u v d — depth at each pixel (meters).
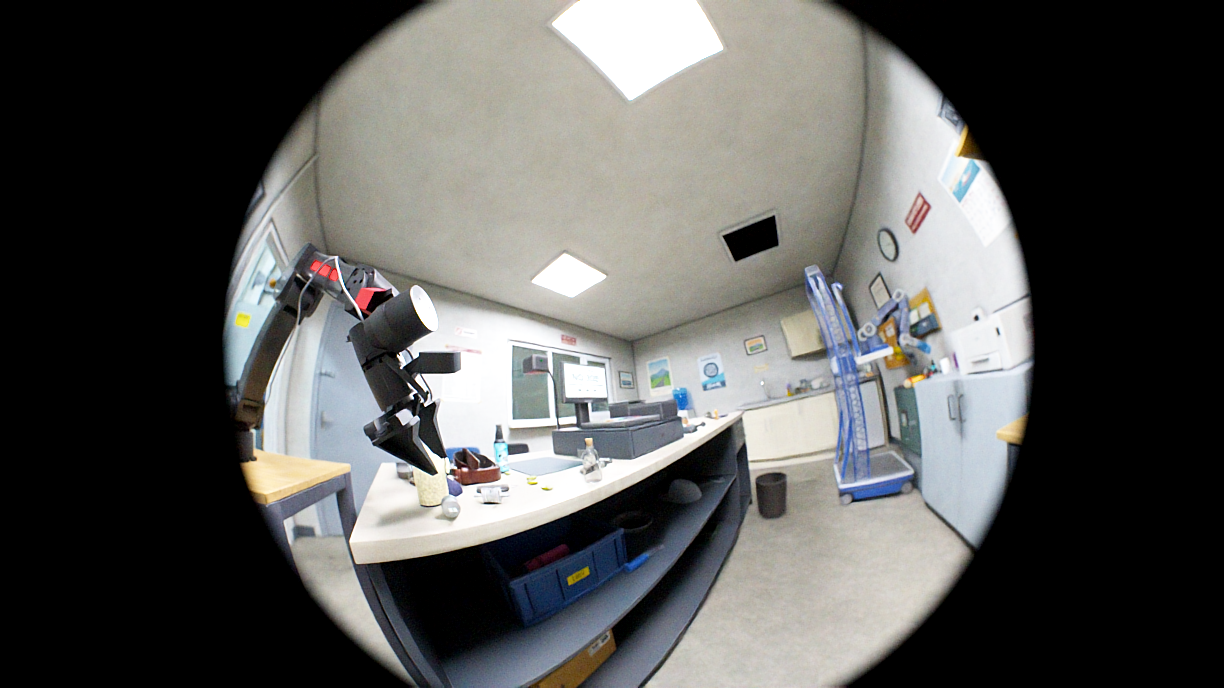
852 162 0.922
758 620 0.447
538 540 0.627
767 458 2.436
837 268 2.371
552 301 2.801
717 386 3.594
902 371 1.284
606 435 0.722
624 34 0.412
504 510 0.280
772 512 1.305
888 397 1.617
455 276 1.921
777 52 0.399
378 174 0.678
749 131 0.921
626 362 4.489
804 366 2.796
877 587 0.280
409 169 0.775
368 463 1.031
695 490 1.112
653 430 0.782
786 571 0.687
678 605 0.608
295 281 0.120
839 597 0.361
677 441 0.897
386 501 0.207
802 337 2.641
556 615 0.328
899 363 1.315
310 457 0.594
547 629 0.273
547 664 0.167
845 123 0.654
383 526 0.138
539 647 0.212
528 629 0.262
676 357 4.149
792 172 1.169
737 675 0.214
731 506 1.321
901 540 0.411
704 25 0.344
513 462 0.677
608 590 0.444
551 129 0.881
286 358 0.539
